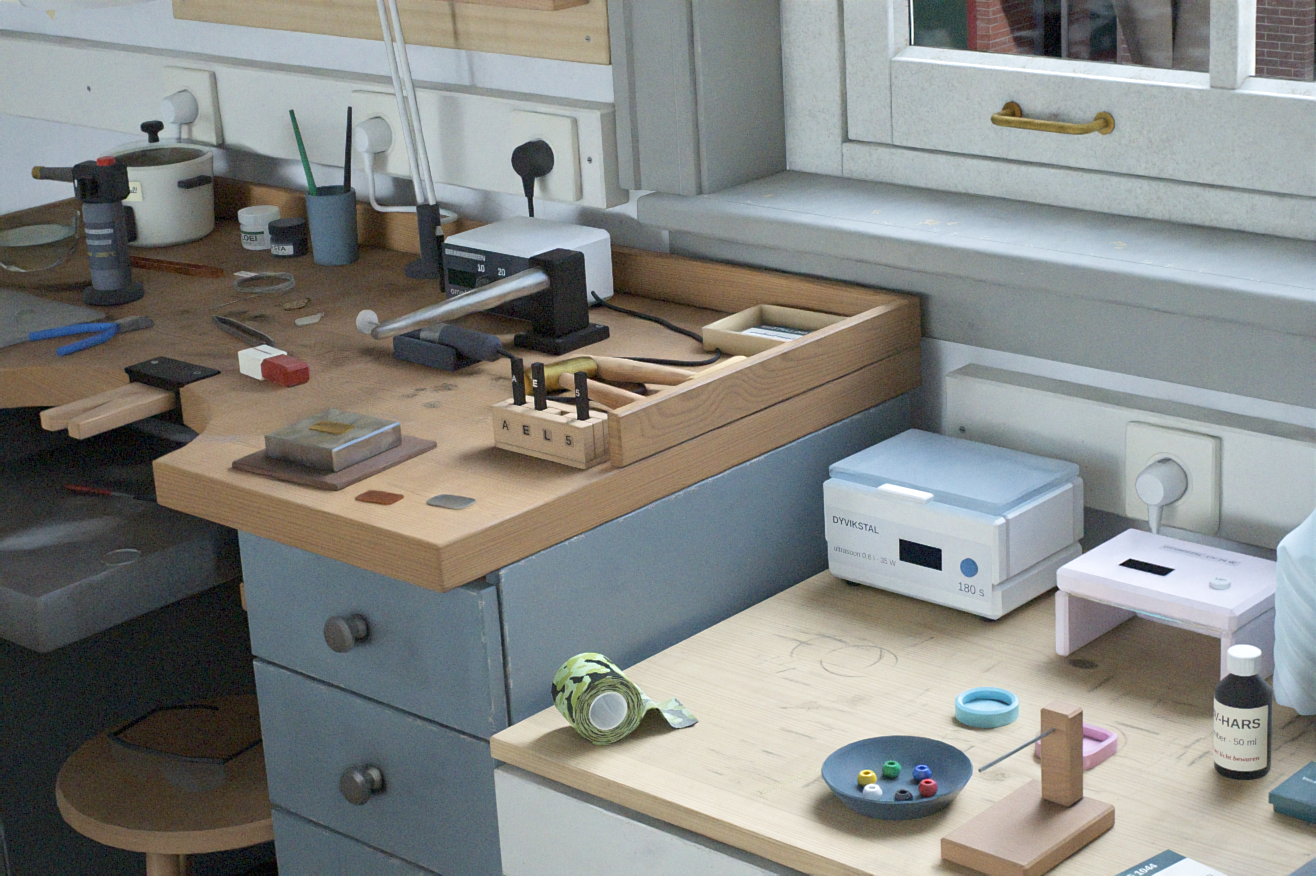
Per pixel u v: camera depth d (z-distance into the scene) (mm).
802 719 1921
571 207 2585
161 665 2696
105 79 3007
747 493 2132
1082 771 1730
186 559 2108
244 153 2930
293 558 2067
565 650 1995
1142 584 1939
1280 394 2060
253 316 2504
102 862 2683
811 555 2214
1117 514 2177
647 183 2481
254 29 2854
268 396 2247
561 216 2599
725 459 2102
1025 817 1716
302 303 2532
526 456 2050
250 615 2132
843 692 1963
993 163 2360
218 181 2902
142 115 2976
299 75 2761
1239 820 1728
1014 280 2181
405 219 2696
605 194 2495
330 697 2086
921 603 2123
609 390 2140
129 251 2790
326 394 2243
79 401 2294
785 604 2138
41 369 2381
